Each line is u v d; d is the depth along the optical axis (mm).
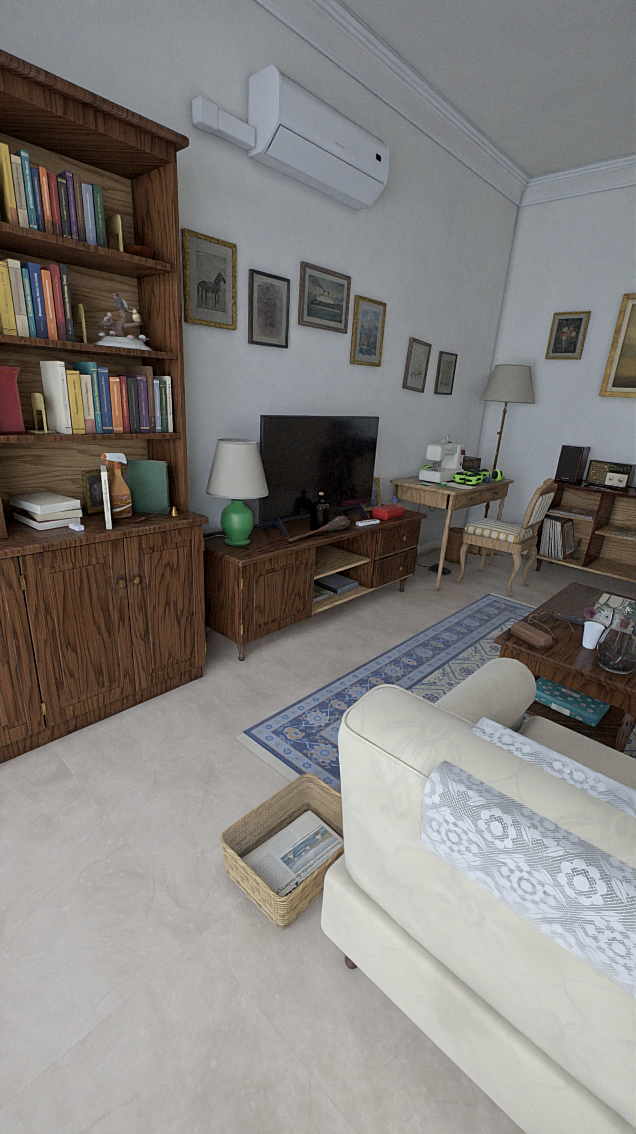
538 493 3285
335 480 2938
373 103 2659
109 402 1816
